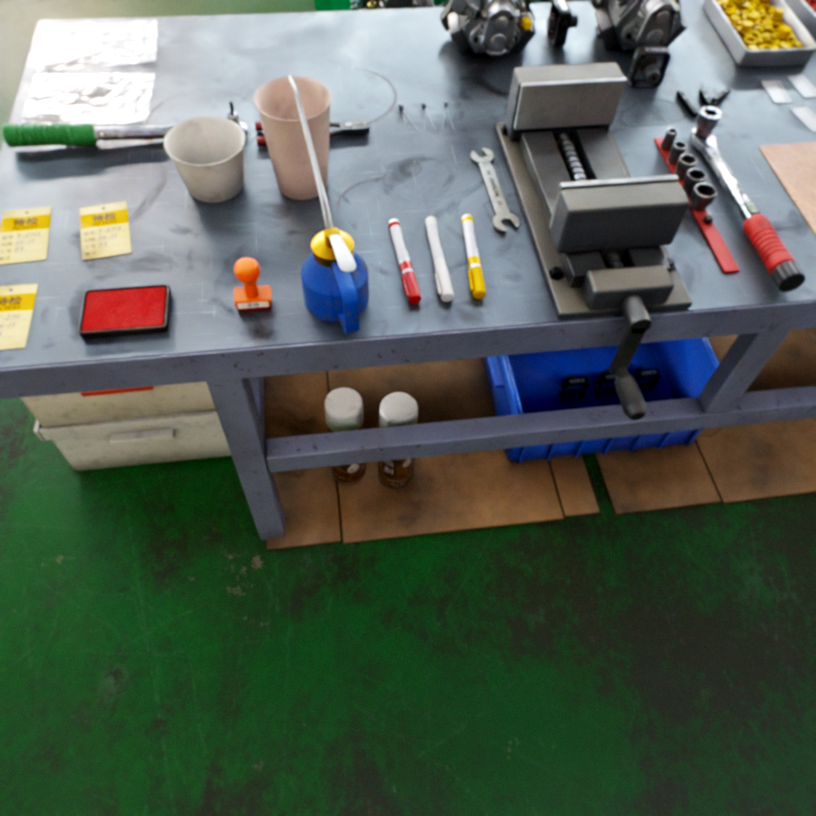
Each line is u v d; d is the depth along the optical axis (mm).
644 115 1106
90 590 1216
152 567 1242
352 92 1117
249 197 971
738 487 1360
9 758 1071
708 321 897
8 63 2084
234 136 960
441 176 1009
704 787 1077
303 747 1089
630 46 1187
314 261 806
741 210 960
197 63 1148
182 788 1054
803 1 1255
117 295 849
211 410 1239
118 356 812
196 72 1133
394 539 1285
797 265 880
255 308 852
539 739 1106
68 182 976
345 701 1128
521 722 1119
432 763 1083
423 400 1452
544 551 1281
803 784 1084
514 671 1162
